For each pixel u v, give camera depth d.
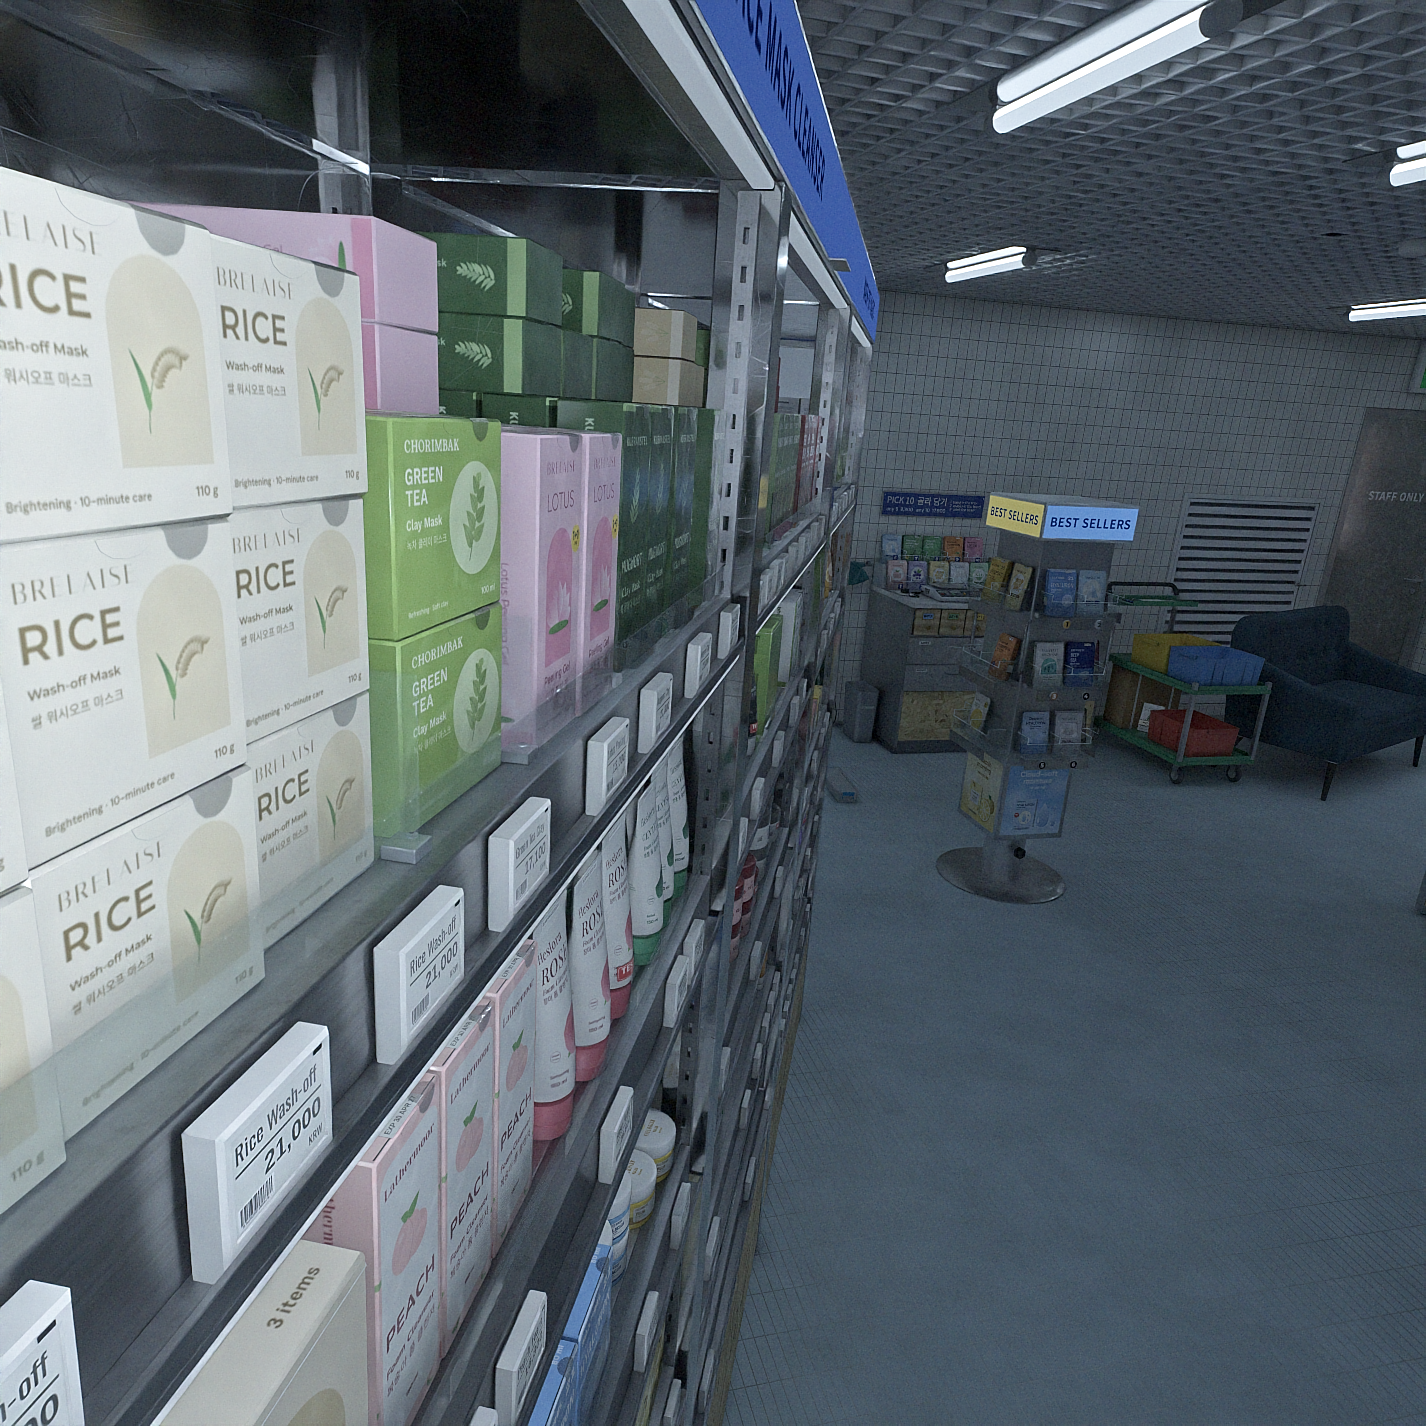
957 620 5.651
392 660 0.366
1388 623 7.231
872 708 5.955
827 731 2.764
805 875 2.618
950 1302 2.243
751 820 1.296
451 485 0.391
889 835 4.700
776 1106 2.455
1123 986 3.562
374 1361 0.425
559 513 0.485
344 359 0.307
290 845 0.313
